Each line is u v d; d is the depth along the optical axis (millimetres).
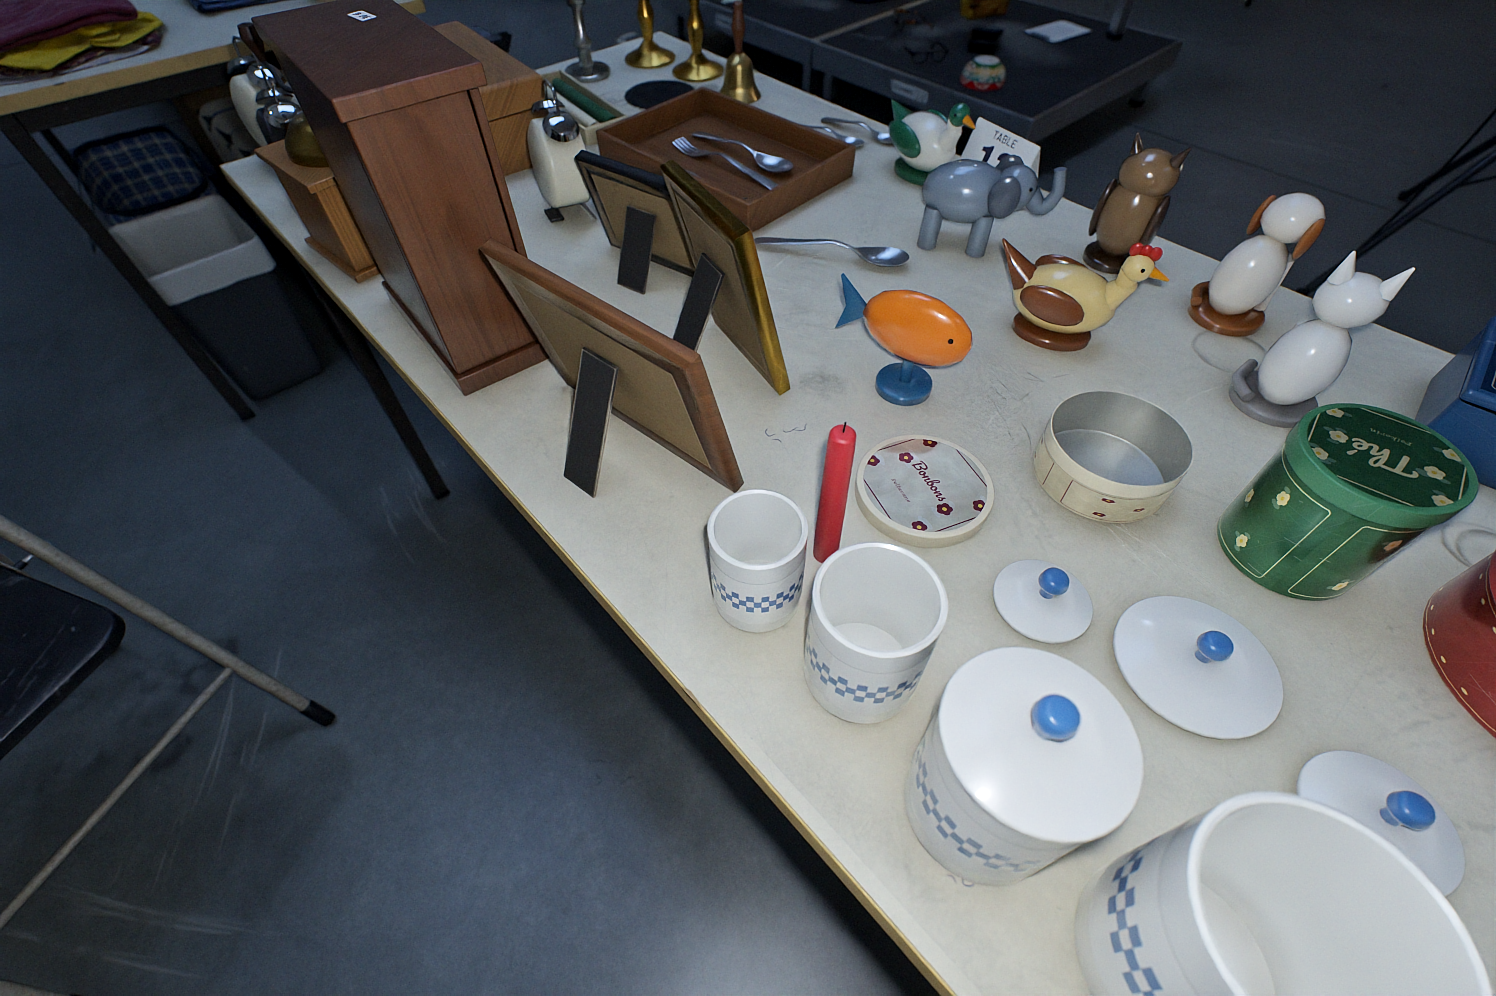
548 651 1313
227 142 1921
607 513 583
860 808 432
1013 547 555
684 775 1165
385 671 1293
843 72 2668
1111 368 689
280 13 577
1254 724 452
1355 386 667
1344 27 3288
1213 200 2325
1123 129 2670
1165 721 464
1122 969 334
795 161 963
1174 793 435
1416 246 2129
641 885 1062
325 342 1916
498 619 1358
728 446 541
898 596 461
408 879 1073
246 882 1075
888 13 2892
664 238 769
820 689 453
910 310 599
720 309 688
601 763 1179
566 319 529
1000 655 361
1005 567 532
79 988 996
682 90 1136
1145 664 476
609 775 1166
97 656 842
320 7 586
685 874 1071
